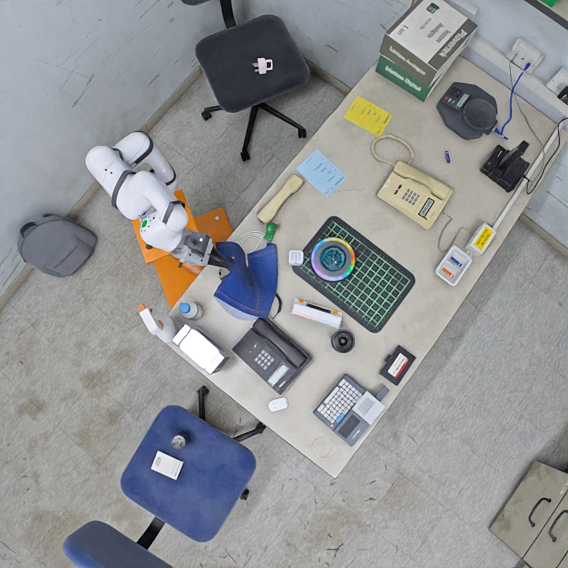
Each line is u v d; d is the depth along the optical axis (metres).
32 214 1.879
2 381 2.052
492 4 1.271
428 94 1.414
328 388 1.317
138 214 1.000
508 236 2.143
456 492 1.956
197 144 2.231
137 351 2.071
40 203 1.880
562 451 1.976
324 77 2.259
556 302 2.089
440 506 1.947
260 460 1.990
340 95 2.267
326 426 1.299
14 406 2.033
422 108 1.456
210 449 1.561
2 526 1.942
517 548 1.650
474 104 1.404
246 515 1.951
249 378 1.323
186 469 1.552
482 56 1.474
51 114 1.599
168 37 1.875
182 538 1.935
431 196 1.354
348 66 2.055
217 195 2.186
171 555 1.923
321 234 1.386
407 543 1.922
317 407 1.286
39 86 1.462
